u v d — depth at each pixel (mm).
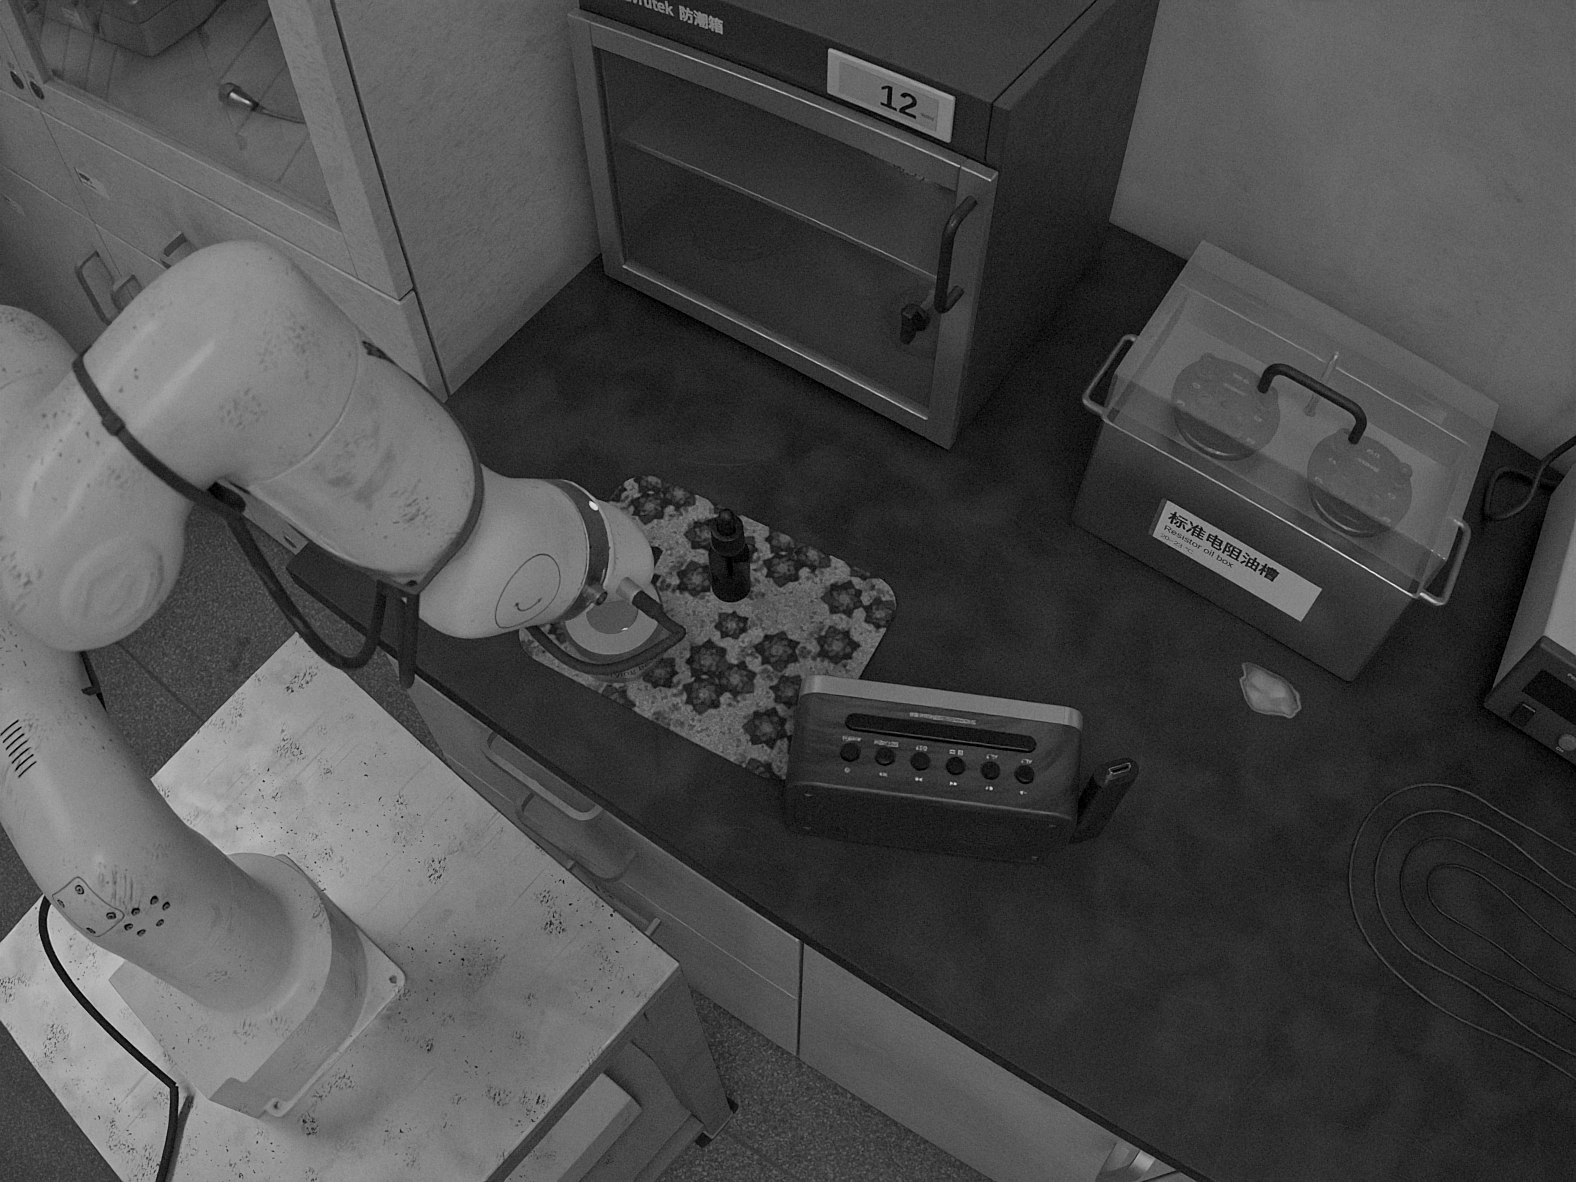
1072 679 875
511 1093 710
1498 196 830
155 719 1738
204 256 395
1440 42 767
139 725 1733
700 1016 1534
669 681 873
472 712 880
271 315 393
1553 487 955
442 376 1044
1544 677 780
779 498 952
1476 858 797
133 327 381
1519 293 880
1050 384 1009
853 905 795
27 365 404
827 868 808
